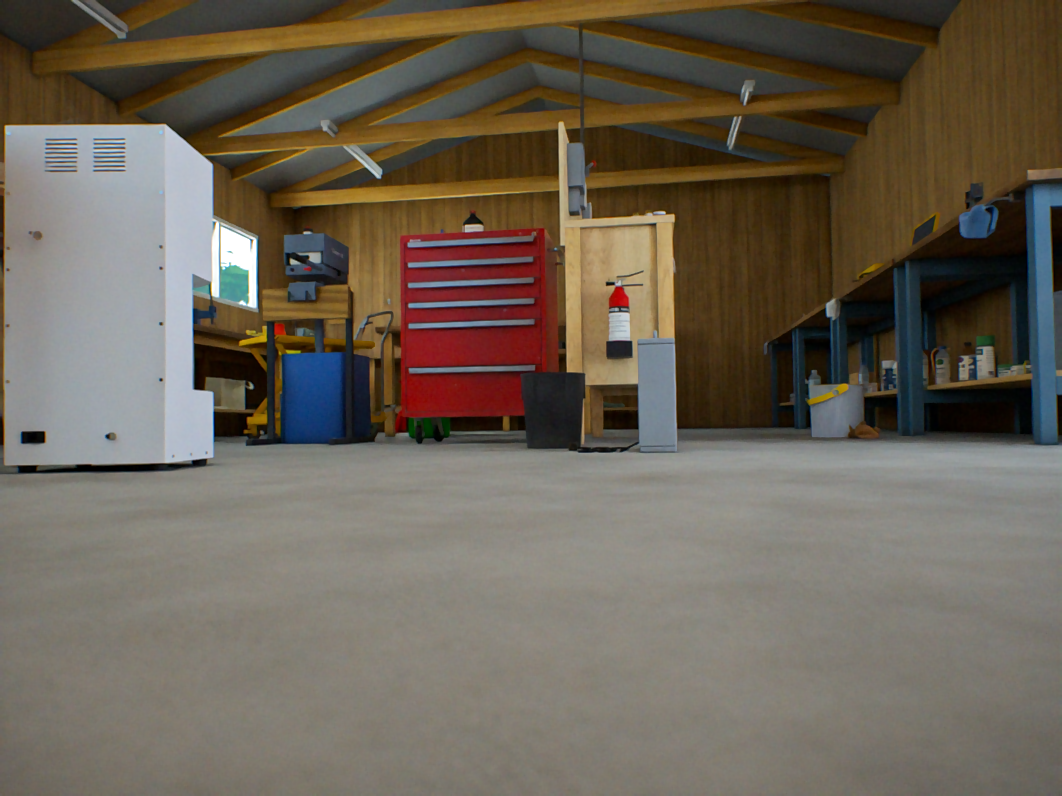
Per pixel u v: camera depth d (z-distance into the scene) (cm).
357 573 49.3
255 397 761.0
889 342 585.5
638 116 582.4
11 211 164.7
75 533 69.7
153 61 475.5
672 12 426.4
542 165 811.0
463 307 343.1
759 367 770.5
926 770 20.8
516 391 338.3
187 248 176.4
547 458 196.8
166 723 24.8
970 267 354.9
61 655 32.4
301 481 129.4
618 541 60.7
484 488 110.8
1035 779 20.2
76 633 35.8
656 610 38.6
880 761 21.4
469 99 742.6
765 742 22.7
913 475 123.7
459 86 690.7
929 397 355.9
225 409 558.7
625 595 42.0
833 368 506.9
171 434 166.9
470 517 77.3
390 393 546.8
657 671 29.3
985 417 421.8
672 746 22.6
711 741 22.9
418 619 37.5
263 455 242.0
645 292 296.8
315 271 371.8
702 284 781.5
